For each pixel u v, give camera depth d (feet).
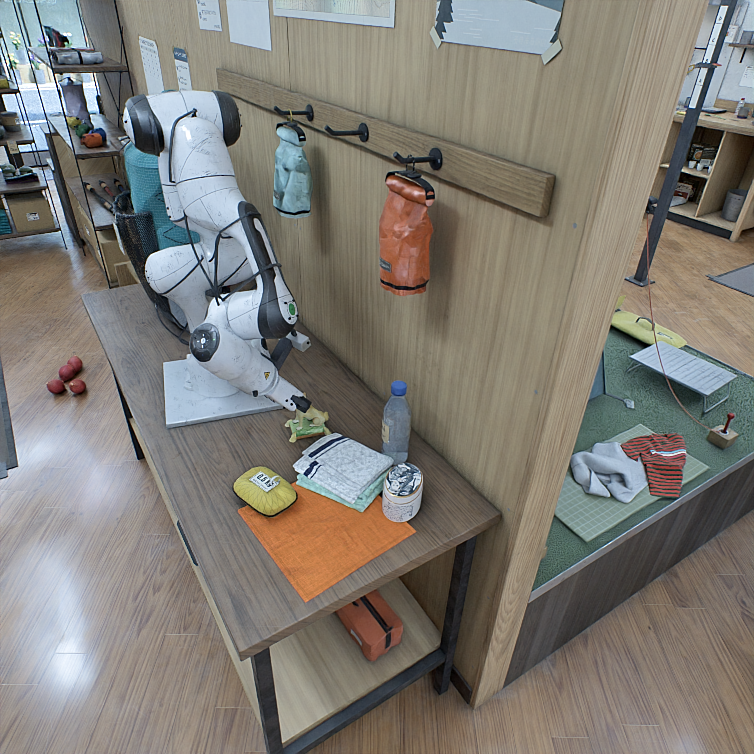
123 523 6.765
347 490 3.893
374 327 4.690
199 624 5.721
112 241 10.382
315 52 4.261
